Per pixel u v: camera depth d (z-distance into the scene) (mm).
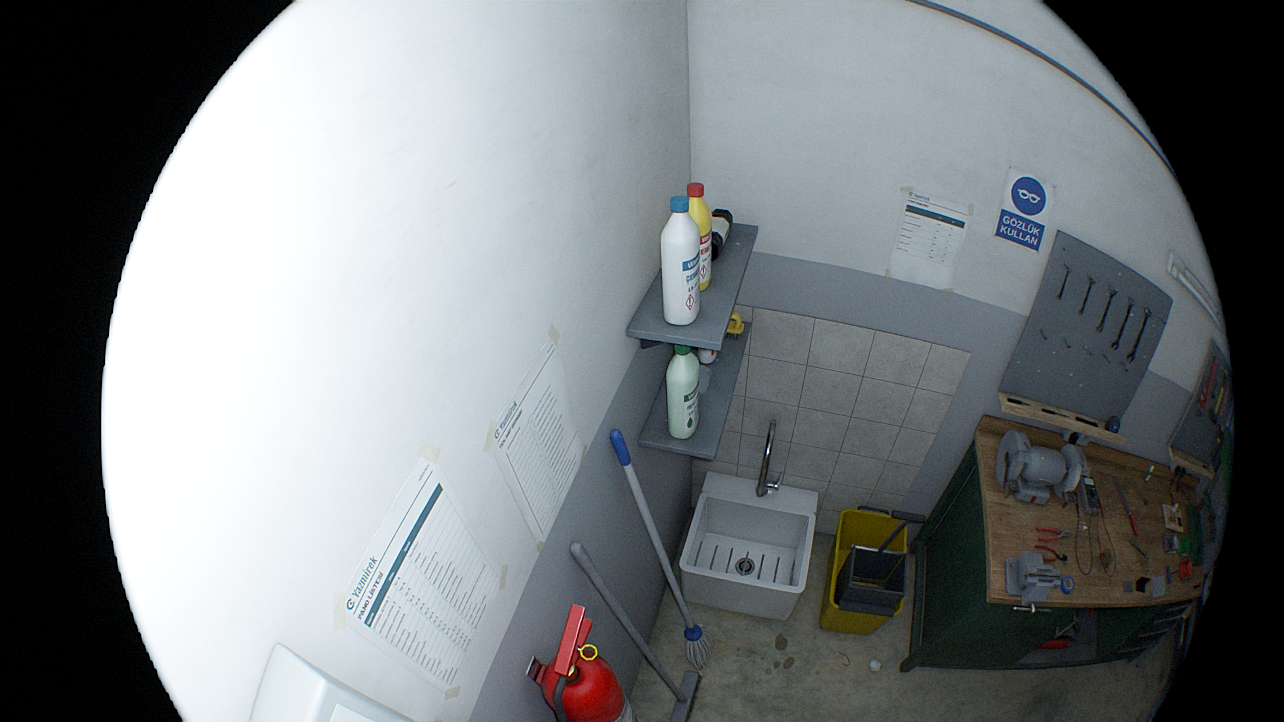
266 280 257
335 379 357
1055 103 755
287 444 311
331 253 317
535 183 598
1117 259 985
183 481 200
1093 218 948
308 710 253
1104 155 767
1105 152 756
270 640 284
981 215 1139
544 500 831
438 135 394
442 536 553
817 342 1650
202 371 212
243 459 264
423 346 469
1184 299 861
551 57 524
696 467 2310
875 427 1841
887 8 790
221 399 235
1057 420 1385
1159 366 1121
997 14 627
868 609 1796
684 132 1194
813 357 1699
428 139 383
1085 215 959
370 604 427
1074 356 1279
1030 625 1380
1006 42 694
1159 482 1395
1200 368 960
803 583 1916
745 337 1600
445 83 369
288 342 295
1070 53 552
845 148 1154
